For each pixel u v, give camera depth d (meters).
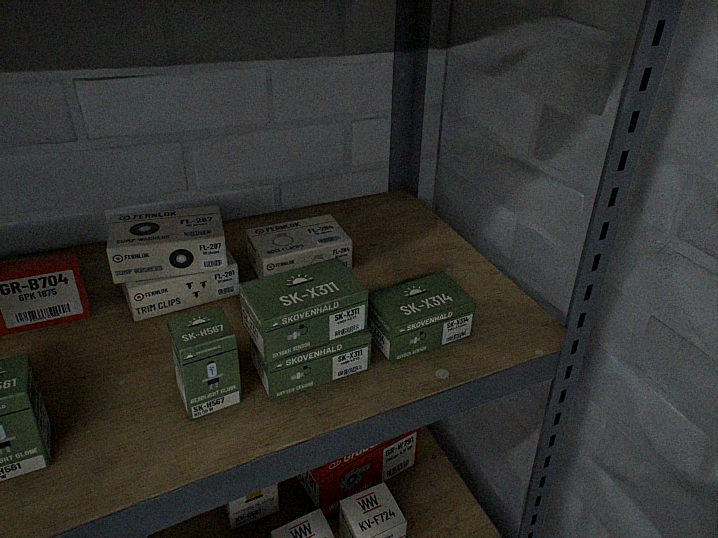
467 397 0.662
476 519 1.014
